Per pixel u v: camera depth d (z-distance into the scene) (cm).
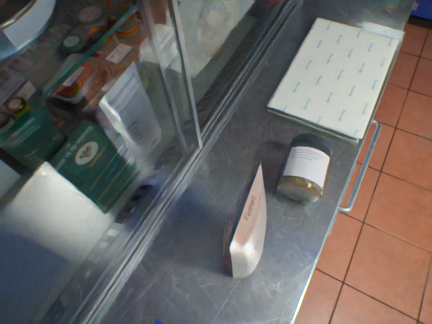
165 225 55.6
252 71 72.8
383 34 76.0
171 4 35.2
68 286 57.4
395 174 160.0
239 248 36.3
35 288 59.0
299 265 50.9
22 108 81.1
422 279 135.1
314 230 53.6
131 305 49.6
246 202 35.9
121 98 58.1
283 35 78.1
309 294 135.0
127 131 62.6
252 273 50.7
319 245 52.3
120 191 66.3
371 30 76.9
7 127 81.1
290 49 75.5
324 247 144.3
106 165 58.0
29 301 58.0
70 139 58.9
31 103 87.7
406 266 138.1
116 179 62.7
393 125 174.5
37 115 62.7
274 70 72.5
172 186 56.9
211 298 49.3
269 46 76.5
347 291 134.7
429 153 164.6
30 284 59.5
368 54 70.5
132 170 66.7
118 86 57.6
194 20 94.8
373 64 68.9
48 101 87.6
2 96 84.5
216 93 72.0
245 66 70.7
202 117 67.2
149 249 53.7
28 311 57.1
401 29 87.9
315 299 133.9
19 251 62.8
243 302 48.7
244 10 96.4
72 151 57.5
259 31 81.2
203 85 81.8
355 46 72.0
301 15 81.3
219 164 61.1
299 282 49.7
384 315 129.3
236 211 37.9
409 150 166.2
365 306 131.4
